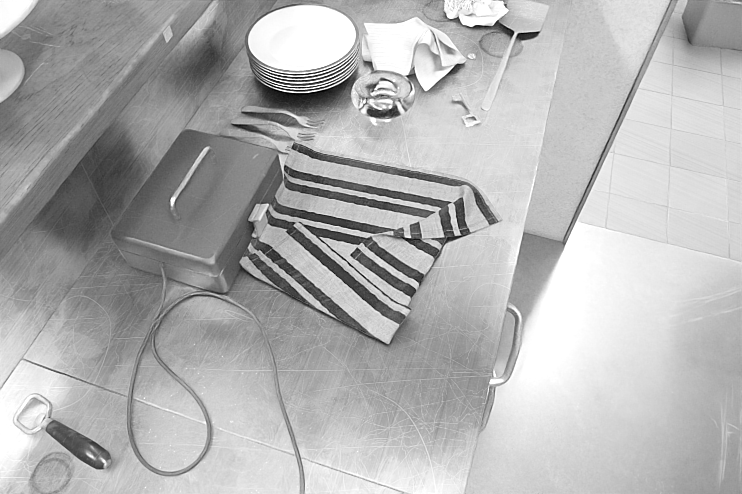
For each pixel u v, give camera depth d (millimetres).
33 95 692
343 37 957
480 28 1051
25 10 596
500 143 885
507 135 895
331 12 986
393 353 690
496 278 748
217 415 649
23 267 658
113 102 706
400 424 642
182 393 664
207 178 751
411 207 814
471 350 692
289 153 859
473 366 680
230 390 666
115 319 719
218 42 945
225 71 990
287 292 732
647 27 1234
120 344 700
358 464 618
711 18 2361
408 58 996
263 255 768
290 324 714
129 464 619
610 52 1309
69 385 670
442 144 885
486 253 771
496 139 890
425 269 747
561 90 1433
